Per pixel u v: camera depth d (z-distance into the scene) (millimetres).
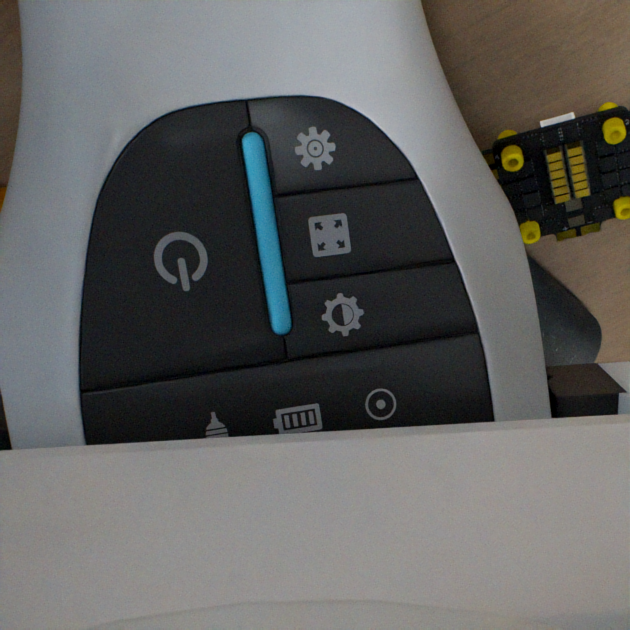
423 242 113
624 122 290
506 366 119
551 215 315
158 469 81
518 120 294
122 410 109
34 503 76
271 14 104
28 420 110
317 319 112
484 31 269
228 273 109
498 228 120
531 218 315
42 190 106
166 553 68
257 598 62
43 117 104
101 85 101
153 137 104
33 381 109
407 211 112
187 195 106
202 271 108
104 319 107
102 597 63
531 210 313
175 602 62
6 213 112
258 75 104
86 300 106
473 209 117
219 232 108
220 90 104
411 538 70
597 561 67
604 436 88
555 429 89
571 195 311
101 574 65
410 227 112
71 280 106
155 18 101
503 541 69
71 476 80
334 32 105
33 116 106
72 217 105
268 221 109
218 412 112
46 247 107
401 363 116
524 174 300
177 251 107
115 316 107
